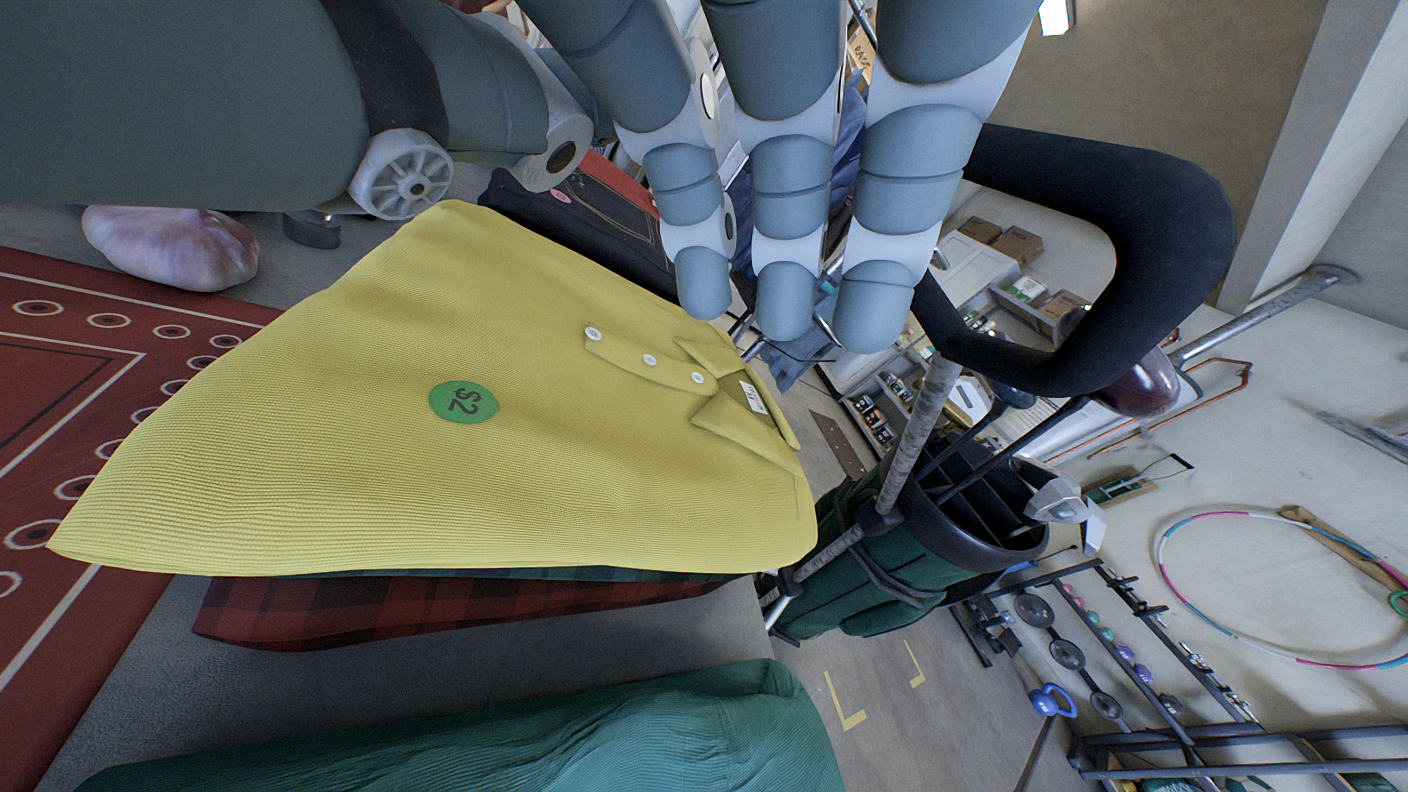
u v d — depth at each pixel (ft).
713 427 0.702
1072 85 6.344
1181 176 0.328
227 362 0.293
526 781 0.347
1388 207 4.295
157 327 0.519
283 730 0.366
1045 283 9.417
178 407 0.258
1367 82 3.175
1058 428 7.105
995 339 0.651
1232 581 5.792
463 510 0.324
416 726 0.380
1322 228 4.860
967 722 4.722
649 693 0.455
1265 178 4.400
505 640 0.542
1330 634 4.996
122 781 0.260
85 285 0.497
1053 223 9.686
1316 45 3.189
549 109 0.261
